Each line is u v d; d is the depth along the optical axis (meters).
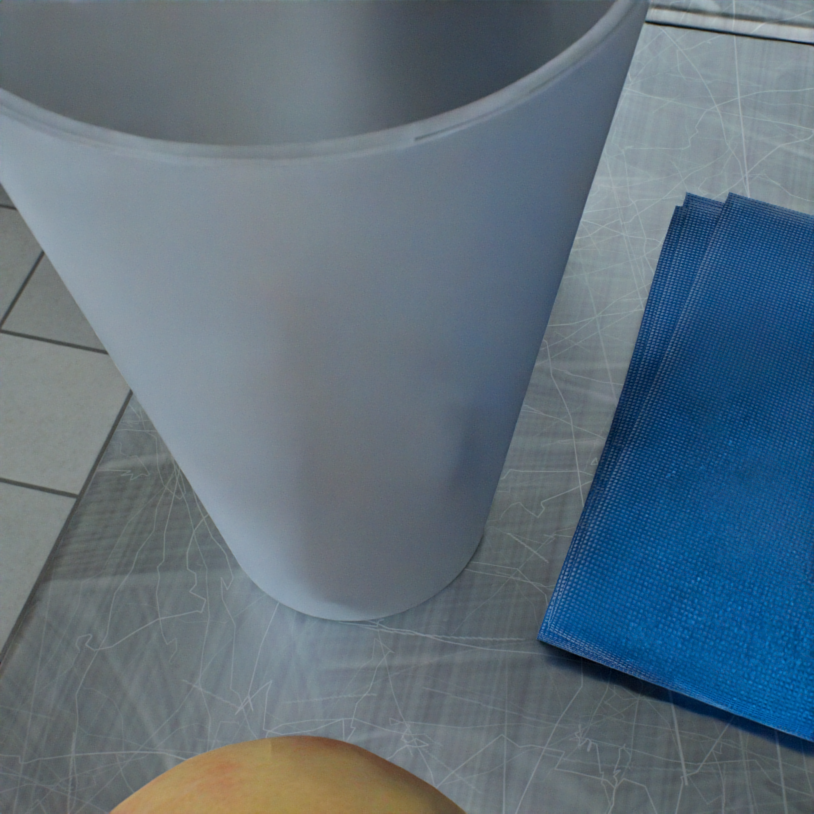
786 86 0.330
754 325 0.271
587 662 0.233
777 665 0.227
